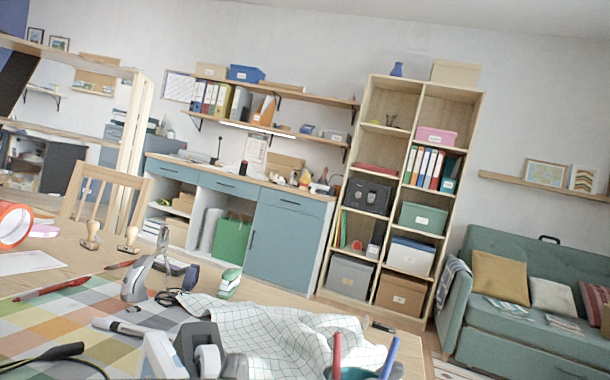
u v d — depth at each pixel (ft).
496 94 9.612
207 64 11.099
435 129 9.052
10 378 1.315
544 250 8.705
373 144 10.426
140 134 6.519
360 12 10.400
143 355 1.347
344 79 10.748
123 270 2.495
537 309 8.040
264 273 9.296
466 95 9.077
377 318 9.079
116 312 1.914
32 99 14.159
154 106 12.609
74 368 1.428
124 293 2.024
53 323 1.694
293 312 2.438
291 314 2.399
